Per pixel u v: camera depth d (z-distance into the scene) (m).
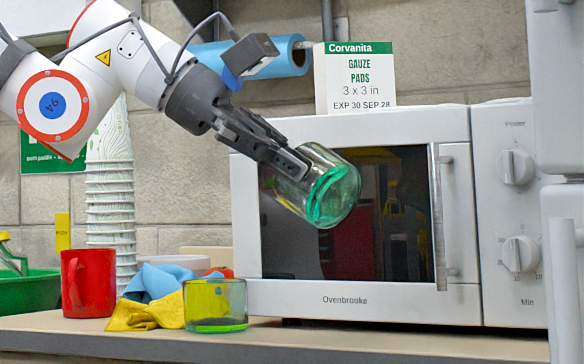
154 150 2.432
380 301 1.639
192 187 2.371
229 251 2.285
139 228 2.440
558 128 1.268
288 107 2.258
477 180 1.573
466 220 1.577
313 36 2.240
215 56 2.217
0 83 1.475
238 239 1.779
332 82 1.809
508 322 1.534
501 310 1.540
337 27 2.204
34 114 1.462
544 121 1.278
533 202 1.527
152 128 2.440
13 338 1.840
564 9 1.275
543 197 1.273
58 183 2.574
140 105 2.462
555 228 1.200
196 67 1.561
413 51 2.120
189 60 1.567
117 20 1.587
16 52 1.479
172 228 2.394
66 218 2.331
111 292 1.953
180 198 2.386
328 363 1.526
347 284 1.670
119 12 1.597
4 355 1.892
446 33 2.086
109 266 1.955
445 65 2.083
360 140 1.676
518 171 1.519
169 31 2.434
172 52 1.567
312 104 2.229
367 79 1.822
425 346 1.501
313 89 2.231
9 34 1.509
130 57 1.567
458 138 1.592
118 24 1.566
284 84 2.268
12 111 1.487
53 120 1.460
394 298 1.627
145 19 2.472
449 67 2.078
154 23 2.458
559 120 1.269
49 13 2.418
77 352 1.765
